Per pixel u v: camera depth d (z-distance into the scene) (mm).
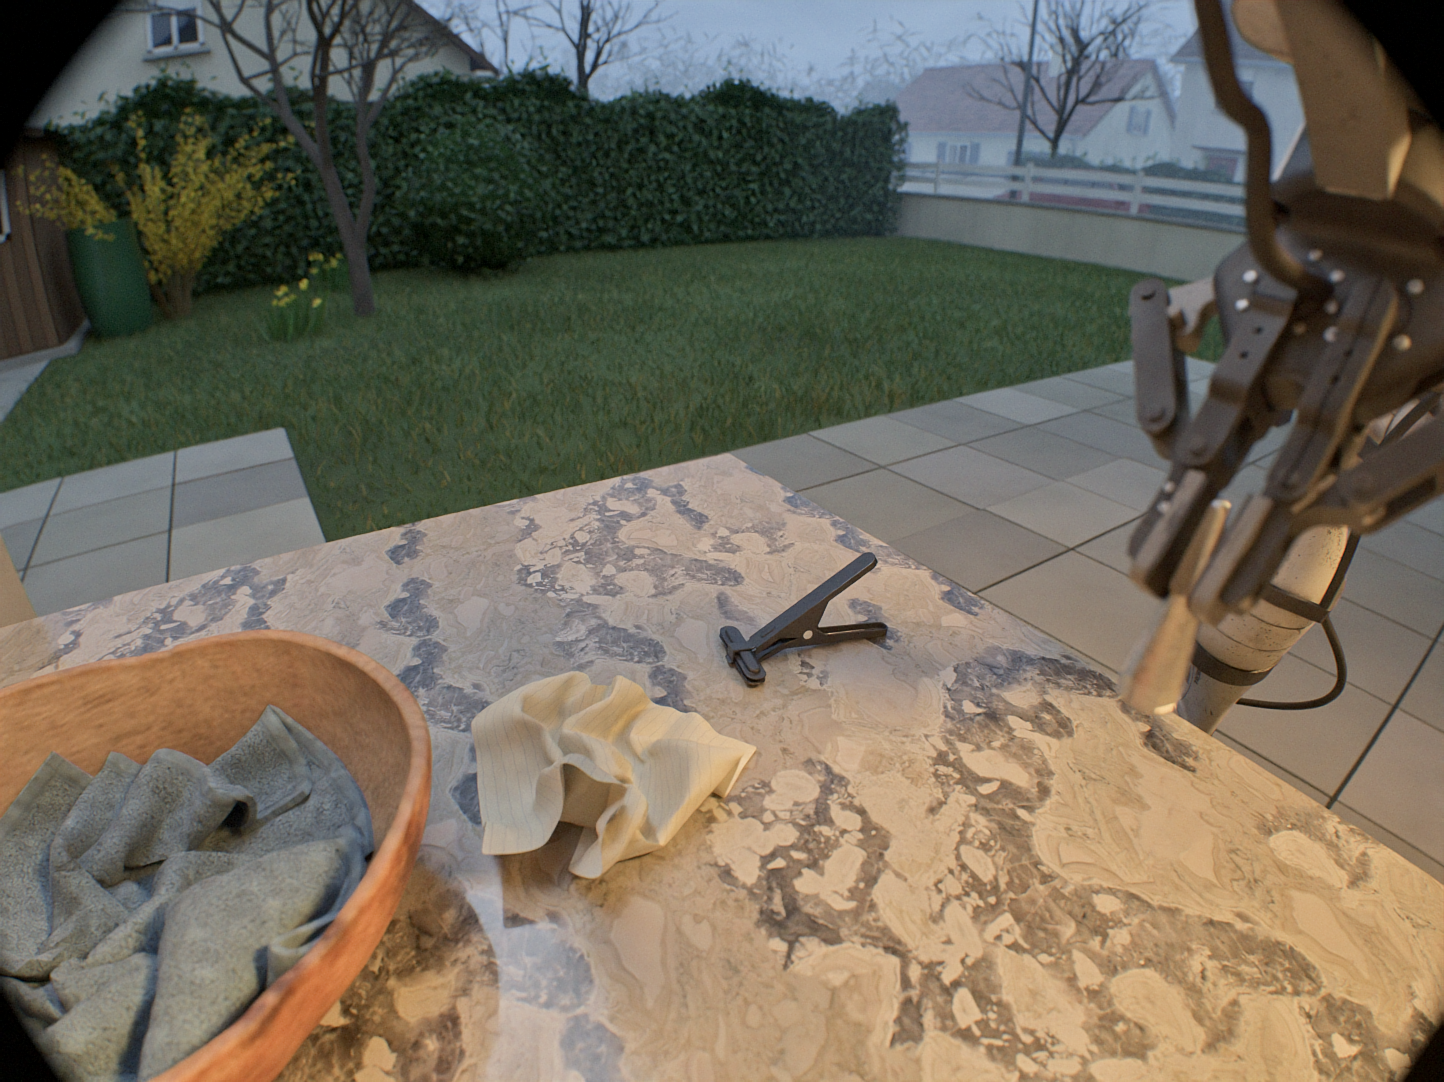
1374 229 185
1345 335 184
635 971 362
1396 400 184
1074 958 366
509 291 6892
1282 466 193
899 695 556
